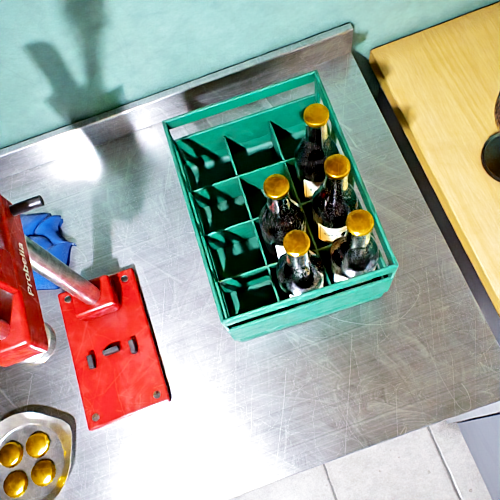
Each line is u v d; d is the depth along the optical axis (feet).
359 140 3.070
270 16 2.860
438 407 2.609
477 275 3.260
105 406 2.735
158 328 2.872
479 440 4.523
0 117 2.884
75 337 2.858
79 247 3.061
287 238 2.136
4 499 2.697
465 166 3.060
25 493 2.695
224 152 3.071
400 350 2.705
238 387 2.736
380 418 2.622
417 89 3.236
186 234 3.014
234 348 2.797
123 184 3.150
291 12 2.884
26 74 2.685
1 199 1.913
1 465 2.748
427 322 2.731
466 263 3.357
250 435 2.663
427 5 3.190
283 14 2.877
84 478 2.689
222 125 2.837
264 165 3.070
